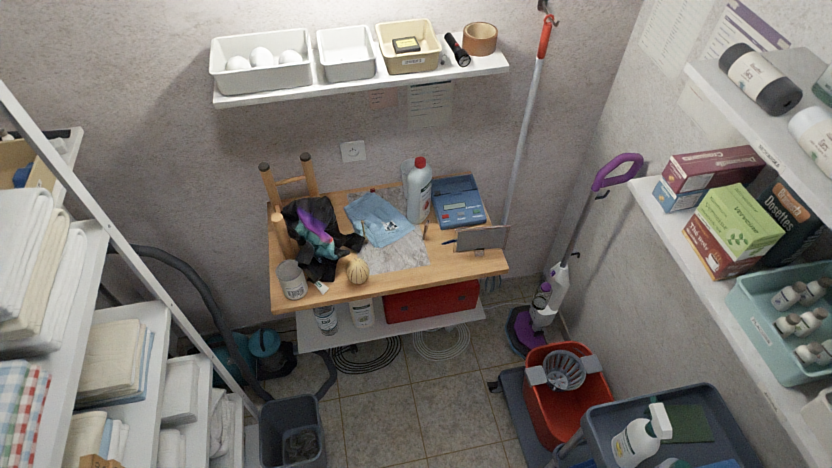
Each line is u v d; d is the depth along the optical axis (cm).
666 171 110.3
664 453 128.9
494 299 254.5
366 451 209.5
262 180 167.0
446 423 216.4
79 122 136.5
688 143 134.3
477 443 211.3
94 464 90.0
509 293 256.7
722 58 89.5
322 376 229.7
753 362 91.1
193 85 134.8
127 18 117.9
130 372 104.6
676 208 112.3
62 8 113.3
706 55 122.8
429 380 228.5
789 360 84.9
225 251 192.0
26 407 71.9
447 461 206.9
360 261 147.9
